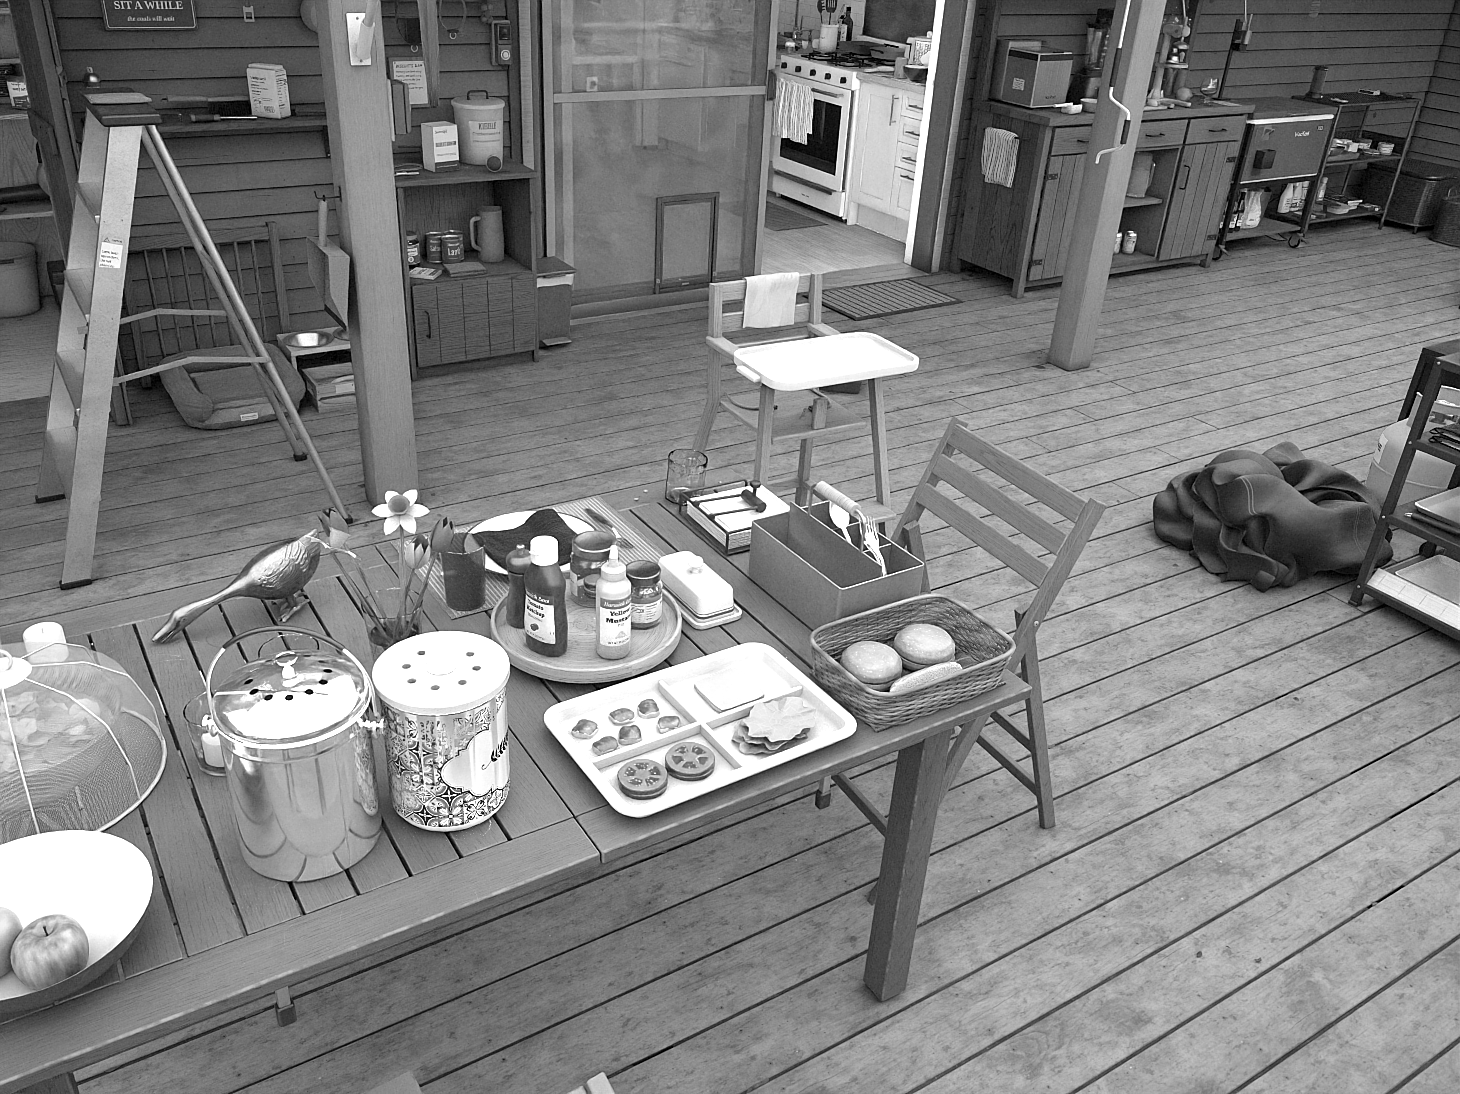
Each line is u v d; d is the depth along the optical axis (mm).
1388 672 3375
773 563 2099
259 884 1470
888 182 7155
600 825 1592
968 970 2359
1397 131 8551
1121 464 4538
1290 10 7381
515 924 2400
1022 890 2557
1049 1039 2226
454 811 1535
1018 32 6318
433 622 1999
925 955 2386
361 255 3468
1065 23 6471
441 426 4515
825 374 3037
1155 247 6796
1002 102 6254
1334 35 7722
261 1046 2123
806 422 3242
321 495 3974
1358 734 3112
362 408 3748
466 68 4873
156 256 4570
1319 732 3113
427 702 1453
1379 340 6055
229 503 3892
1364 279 7074
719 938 2395
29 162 5314
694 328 5659
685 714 1792
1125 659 3362
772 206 7861
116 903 1405
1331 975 2395
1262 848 2711
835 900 2502
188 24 4266
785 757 1693
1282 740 3070
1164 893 2571
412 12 4670
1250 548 3766
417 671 1508
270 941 1393
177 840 1528
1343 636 3532
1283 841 2735
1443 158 8546
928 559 3811
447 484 4098
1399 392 5398
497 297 4909
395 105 3358
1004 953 2403
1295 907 2556
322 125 4449
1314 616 3626
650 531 2319
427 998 2232
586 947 2357
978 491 2479
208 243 3298
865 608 1990
